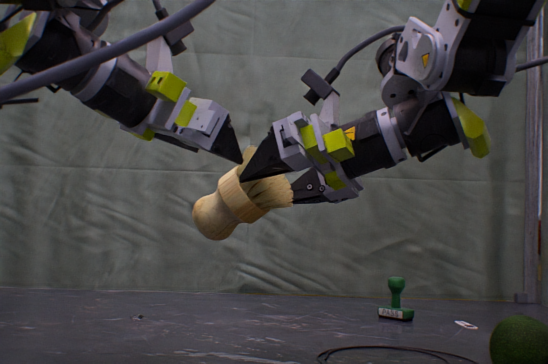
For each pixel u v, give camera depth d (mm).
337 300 1249
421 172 1332
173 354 767
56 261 1293
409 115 658
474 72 585
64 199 1298
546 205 1289
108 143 1299
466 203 1334
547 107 1300
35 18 558
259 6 1333
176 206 1304
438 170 1331
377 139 663
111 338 843
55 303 1106
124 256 1297
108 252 1290
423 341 889
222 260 1303
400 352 817
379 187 1321
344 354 795
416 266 1322
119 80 586
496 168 1333
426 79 597
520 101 1344
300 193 758
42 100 1298
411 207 1329
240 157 650
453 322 1047
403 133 658
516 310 1196
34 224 1286
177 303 1149
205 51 1319
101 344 807
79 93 592
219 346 817
